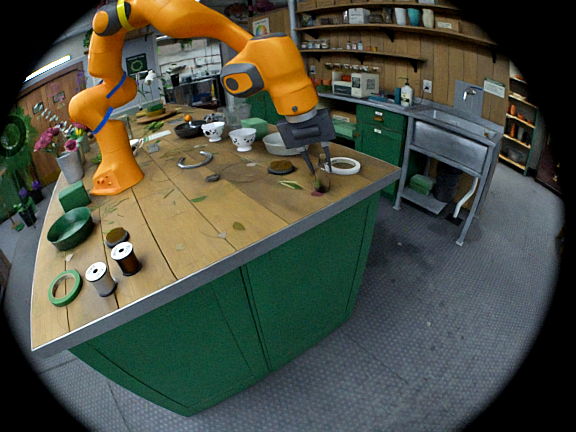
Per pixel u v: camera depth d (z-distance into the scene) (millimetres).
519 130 2573
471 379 821
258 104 3054
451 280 1401
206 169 829
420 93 1902
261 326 777
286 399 956
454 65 1455
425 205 1832
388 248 1718
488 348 932
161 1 330
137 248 524
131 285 435
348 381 1001
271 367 1039
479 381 790
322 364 1097
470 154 1353
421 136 1633
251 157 880
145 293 420
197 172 817
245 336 752
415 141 1698
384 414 816
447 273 1455
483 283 1318
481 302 1203
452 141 1434
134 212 649
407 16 1485
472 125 1538
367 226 880
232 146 992
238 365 841
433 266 1526
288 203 627
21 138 1935
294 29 2331
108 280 410
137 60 3474
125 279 448
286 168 762
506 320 1031
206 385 791
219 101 6479
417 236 1788
